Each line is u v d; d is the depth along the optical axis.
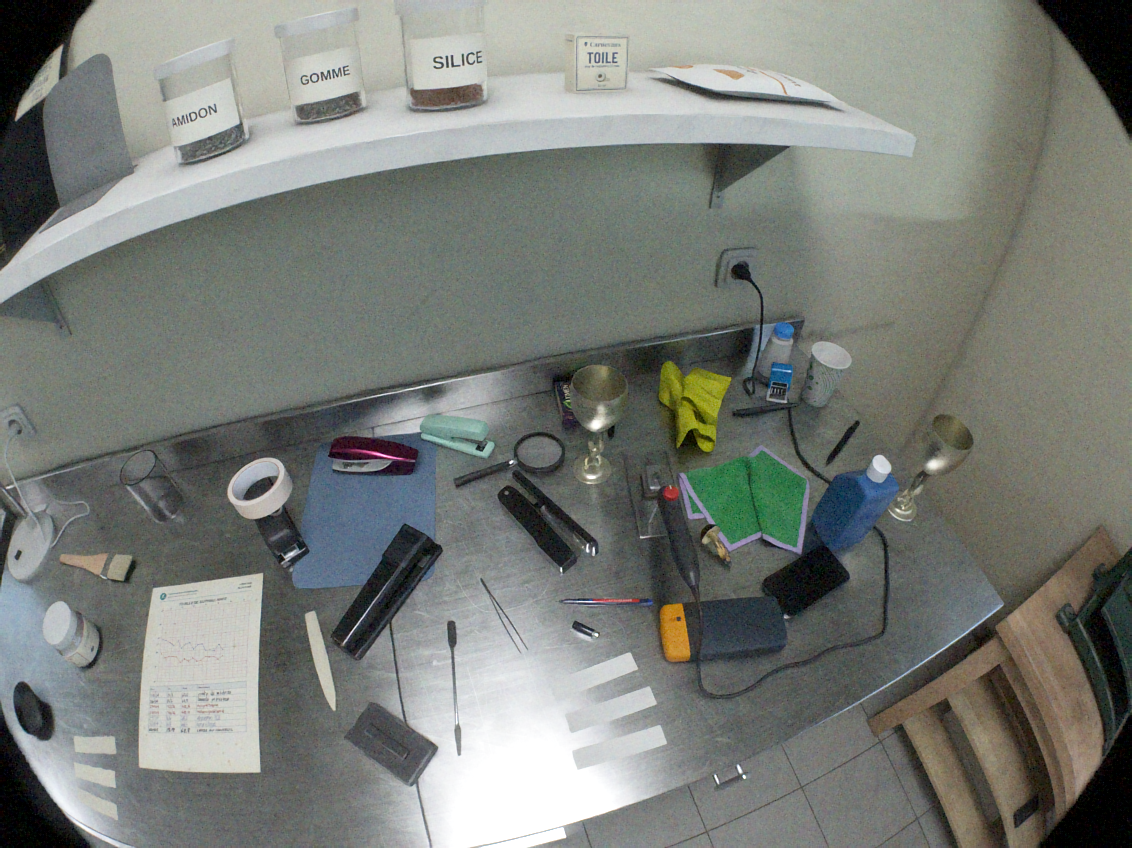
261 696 0.564
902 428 1.612
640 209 0.789
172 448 0.788
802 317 1.047
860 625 0.642
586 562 0.725
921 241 1.011
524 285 0.829
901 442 1.687
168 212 0.341
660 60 0.623
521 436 0.895
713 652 0.605
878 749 1.226
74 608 0.602
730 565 0.712
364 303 0.762
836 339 1.161
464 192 0.691
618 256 0.841
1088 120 0.655
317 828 0.455
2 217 0.268
